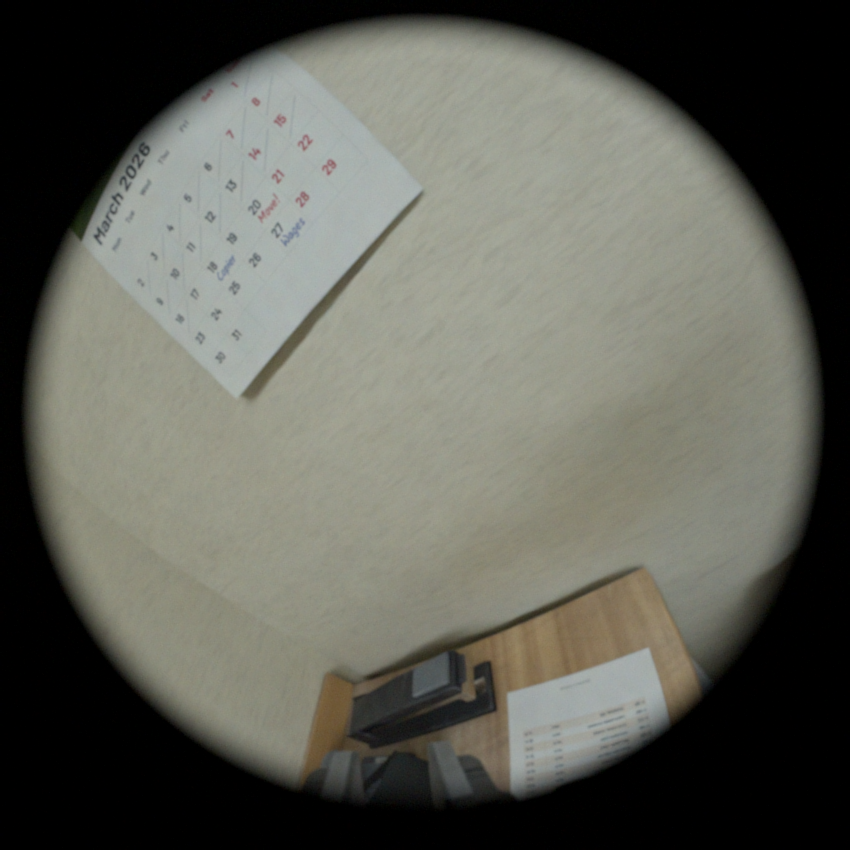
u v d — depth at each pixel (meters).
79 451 0.484
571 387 0.379
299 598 0.604
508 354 0.367
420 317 0.355
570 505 0.458
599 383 0.374
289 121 0.273
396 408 0.407
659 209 0.289
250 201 0.304
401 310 0.353
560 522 0.473
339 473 0.459
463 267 0.329
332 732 0.580
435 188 0.298
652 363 0.359
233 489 0.488
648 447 0.408
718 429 0.389
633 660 0.373
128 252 0.332
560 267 0.322
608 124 0.261
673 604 0.554
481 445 0.423
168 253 0.329
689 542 0.480
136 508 0.531
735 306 0.321
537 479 0.441
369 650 0.676
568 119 0.263
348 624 0.633
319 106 0.267
